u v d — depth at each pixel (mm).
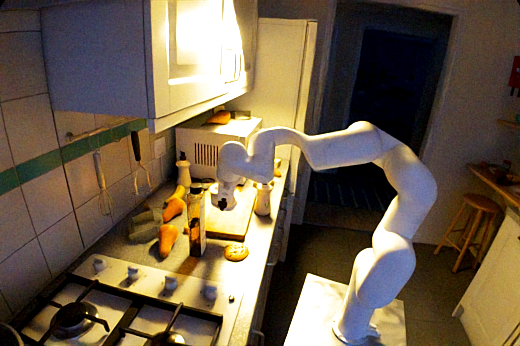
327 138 611
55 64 592
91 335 566
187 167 1252
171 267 807
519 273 1187
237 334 623
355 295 741
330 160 609
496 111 1952
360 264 707
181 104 719
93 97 609
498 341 1199
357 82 5776
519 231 1249
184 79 724
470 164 2053
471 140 2083
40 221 653
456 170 2205
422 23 3010
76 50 569
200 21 750
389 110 5923
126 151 996
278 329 1611
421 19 2994
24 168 588
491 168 1848
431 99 3337
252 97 1644
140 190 1031
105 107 614
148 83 574
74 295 661
